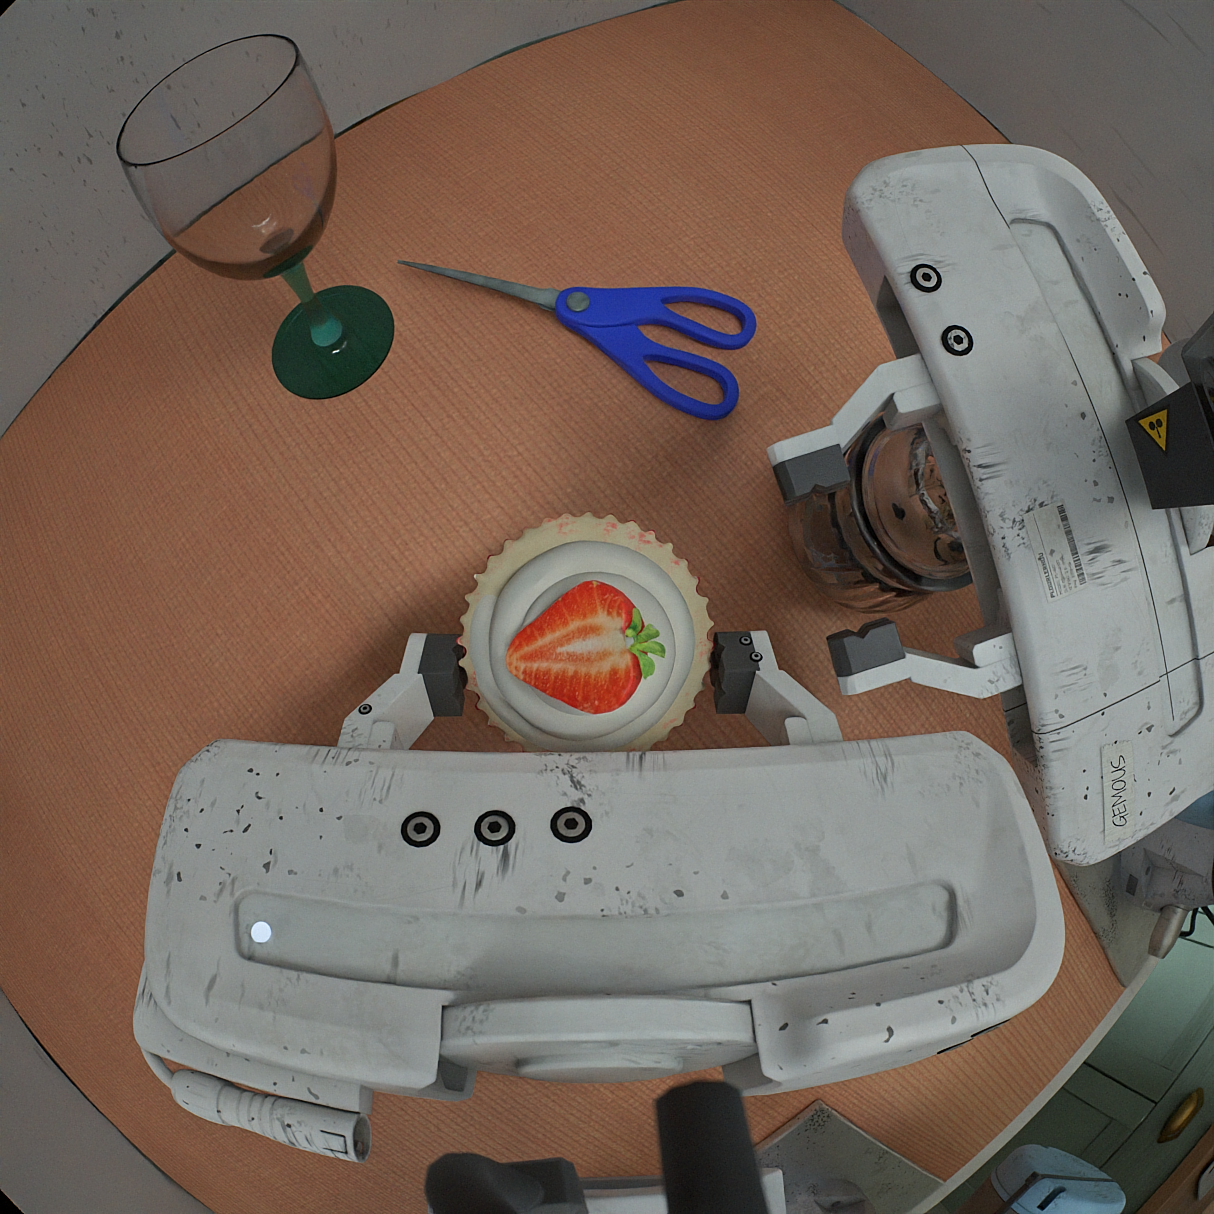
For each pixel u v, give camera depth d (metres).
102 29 0.112
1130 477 0.125
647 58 0.355
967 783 0.128
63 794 0.254
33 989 0.227
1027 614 0.133
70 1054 0.224
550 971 0.101
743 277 0.341
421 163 0.322
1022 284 0.127
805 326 0.343
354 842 0.114
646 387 0.320
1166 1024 0.638
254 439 0.293
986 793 0.125
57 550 0.268
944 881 0.111
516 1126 0.274
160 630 0.276
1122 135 0.301
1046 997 0.327
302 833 0.114
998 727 0.336
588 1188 0.088
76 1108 0.201
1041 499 0.130
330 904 0.106
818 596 0.327
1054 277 0.126
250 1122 0.075
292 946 0.098
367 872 0.110
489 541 0.306
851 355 0.345
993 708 0.337
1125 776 0.126
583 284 0.326
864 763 0.133
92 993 0.239
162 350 0.288
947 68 0.388
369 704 0.151
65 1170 0.138
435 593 0.300
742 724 0.314
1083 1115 0.619
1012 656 0.141
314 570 0.292
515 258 0.323
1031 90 0.341
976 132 0.399
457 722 0.295
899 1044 0.079
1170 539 0.123
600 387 0.321
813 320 0.344
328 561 0.294
